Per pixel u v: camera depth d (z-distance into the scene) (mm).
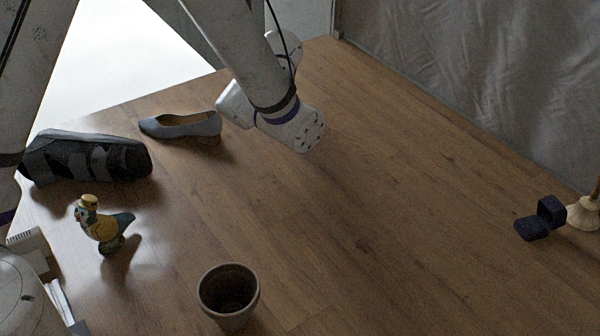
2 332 594
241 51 813
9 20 647
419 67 1546
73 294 996
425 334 948
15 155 730
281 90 938
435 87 1523
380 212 1173
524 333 953
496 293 1017
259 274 1040
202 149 1325
